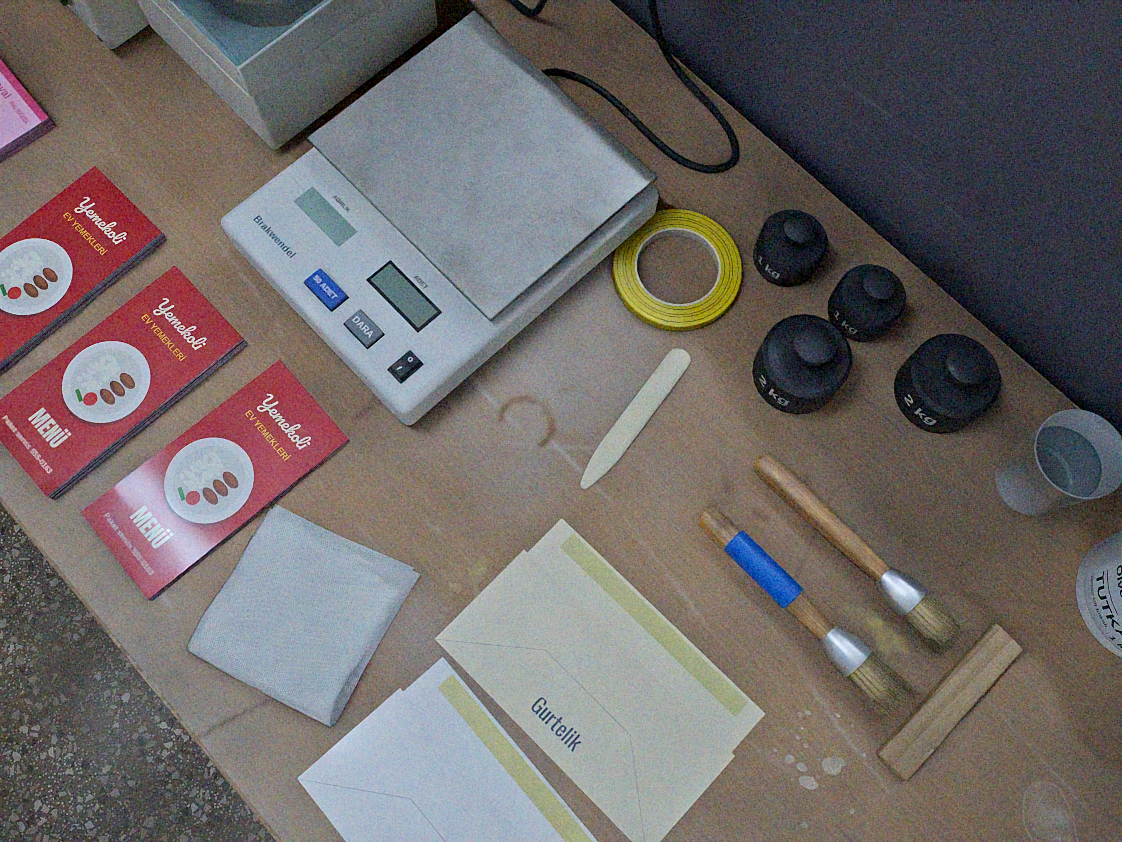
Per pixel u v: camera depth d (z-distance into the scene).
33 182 0.988
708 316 0.946
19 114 0.993
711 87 1.072
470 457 0.914
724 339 0.952
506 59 0.946
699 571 0.887
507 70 0.943
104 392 0.911
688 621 0.873
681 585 0.883
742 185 1.002
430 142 0.918
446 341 0.884
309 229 0.914
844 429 0.928
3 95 1.000
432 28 1.028
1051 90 0.747
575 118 0.929
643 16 1.077
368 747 0.837
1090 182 0.778
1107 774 0.842
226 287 0.959
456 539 0.891
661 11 1.047
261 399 0.919
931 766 0.842
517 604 0.874
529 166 0.913
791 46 0.931
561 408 0.929
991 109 0.803
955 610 0.881
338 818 0.820
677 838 0.821
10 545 1.743
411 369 0.871
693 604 0.878
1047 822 0.830
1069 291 0.876
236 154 1.002
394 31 0.986
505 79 0.940
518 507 0.901
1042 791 0.837
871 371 0.946
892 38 0.831
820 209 0.996
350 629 0.859
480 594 0.876
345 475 0.906
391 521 0.895
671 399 0.934
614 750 0.840
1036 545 0.899
